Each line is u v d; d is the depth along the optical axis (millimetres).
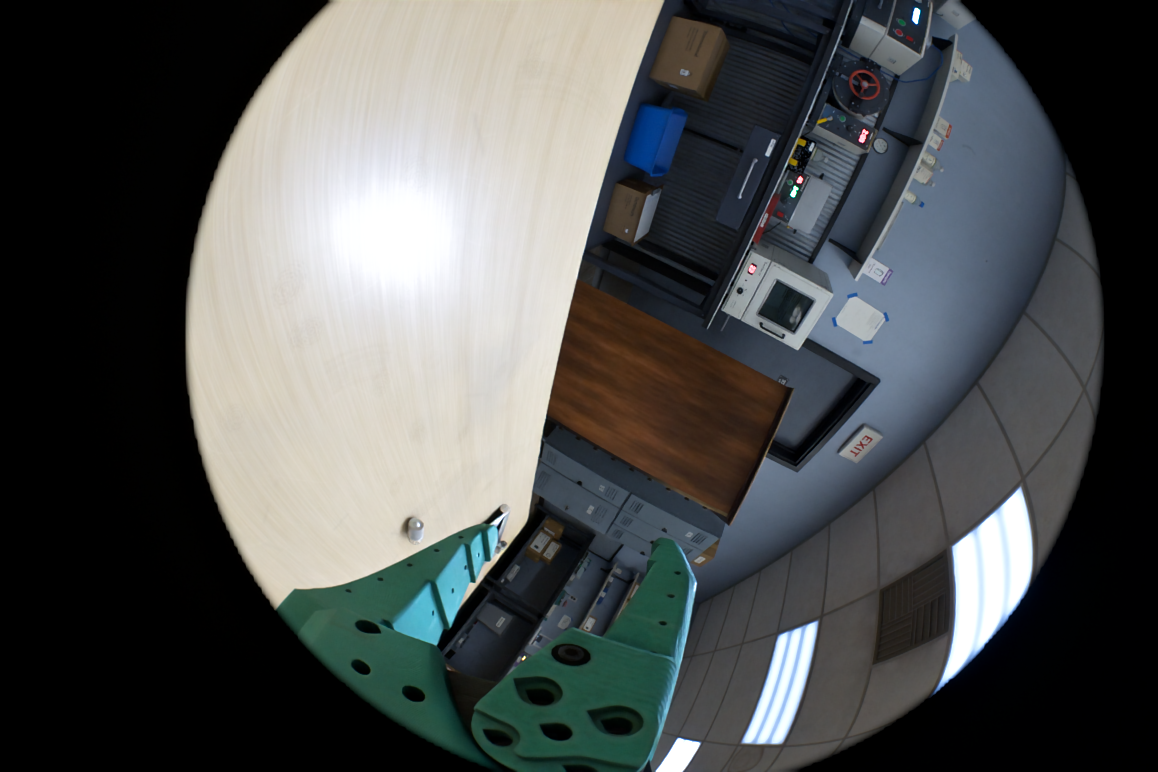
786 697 1508
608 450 1393
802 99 1078
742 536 3260
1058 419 830
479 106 148
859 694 990
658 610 61
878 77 1022
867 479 2419
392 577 54
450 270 196
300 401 119
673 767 1402
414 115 117
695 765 1286
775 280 1620
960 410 1814
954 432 1782
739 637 2786
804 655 1775
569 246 328
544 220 266
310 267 105
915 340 1860
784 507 2870
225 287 61
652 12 218
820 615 1988
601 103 244
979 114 1093
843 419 2253
